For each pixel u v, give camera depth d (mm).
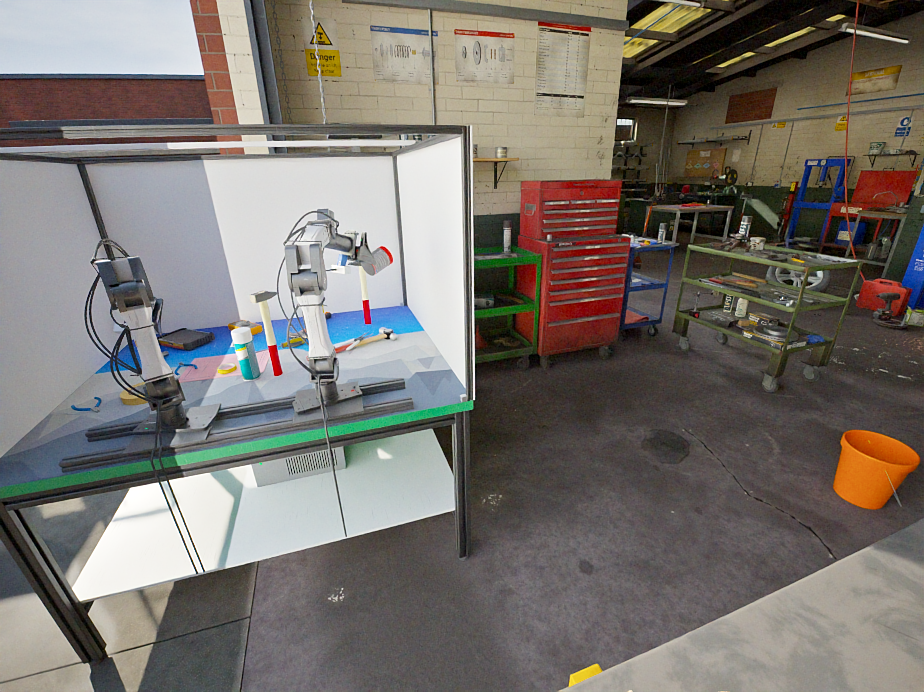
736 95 8738
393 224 2079
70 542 1658
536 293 2820
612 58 2866
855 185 6958
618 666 560
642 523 1713
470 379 1261
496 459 2129
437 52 2507
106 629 1324
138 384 1377
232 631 1323
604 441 2249
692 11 5804
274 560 1580
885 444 1777
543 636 1297
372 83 2460
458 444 1348
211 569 1282
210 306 1946
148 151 4680
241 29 1781
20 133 738
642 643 1266
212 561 1309
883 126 6456
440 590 1454
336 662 1235
